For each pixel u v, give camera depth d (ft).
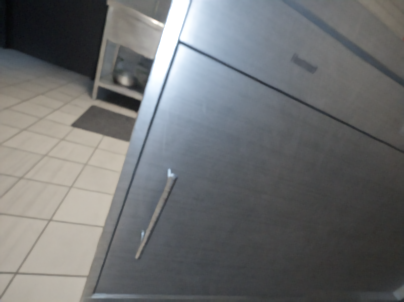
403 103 1.093
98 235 2.525
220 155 1.067
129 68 8.007
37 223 2.345
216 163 1.089
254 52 0.820
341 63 0.912
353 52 0.896
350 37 0.827
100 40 7.434
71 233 2.407
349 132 1.147
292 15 0.776
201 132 0.977
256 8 0.743
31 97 4.853
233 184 1.191
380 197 1.534
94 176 3.402
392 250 2.272
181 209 1.219
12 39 7.146
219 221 1.339
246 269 1.724
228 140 1.028
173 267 1.514
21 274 1.883
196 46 0.771
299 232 1.579
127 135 5.163
